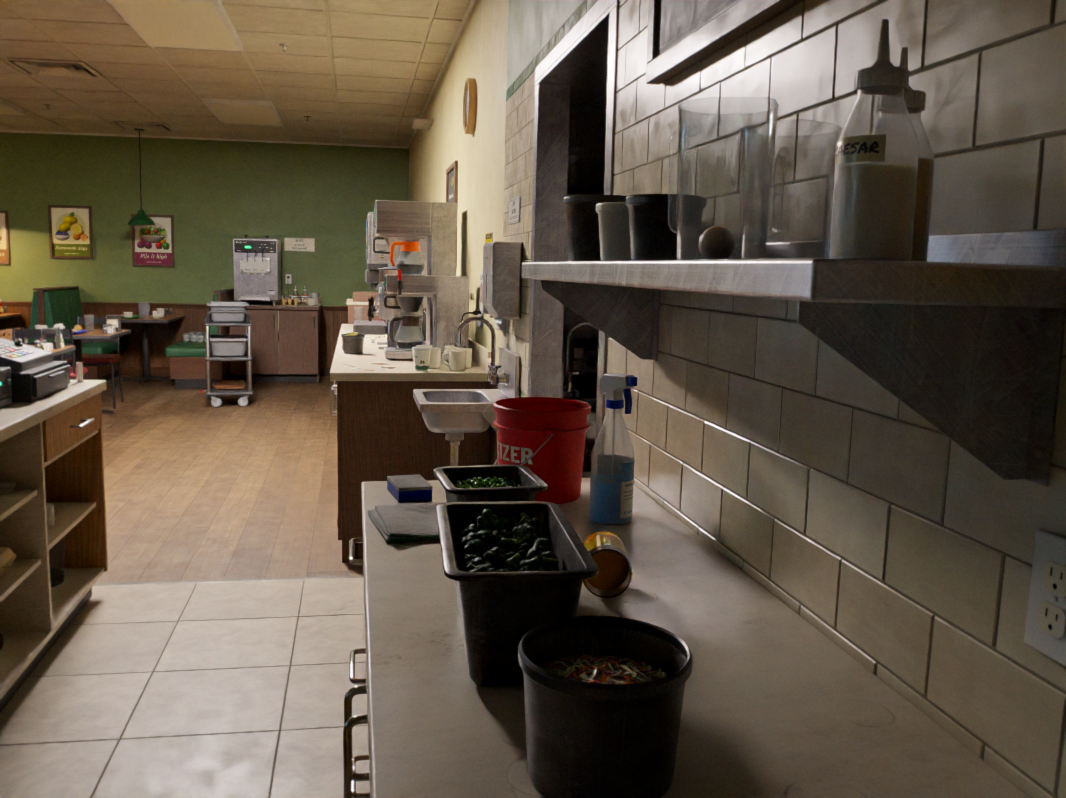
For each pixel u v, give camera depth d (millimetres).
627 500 1760
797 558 1332
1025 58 869
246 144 10884
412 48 6144
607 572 1386
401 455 4261
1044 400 841
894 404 1091
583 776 809
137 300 10895
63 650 3221
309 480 5893
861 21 1157
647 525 1766
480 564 1067
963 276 739
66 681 2983
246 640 3363
